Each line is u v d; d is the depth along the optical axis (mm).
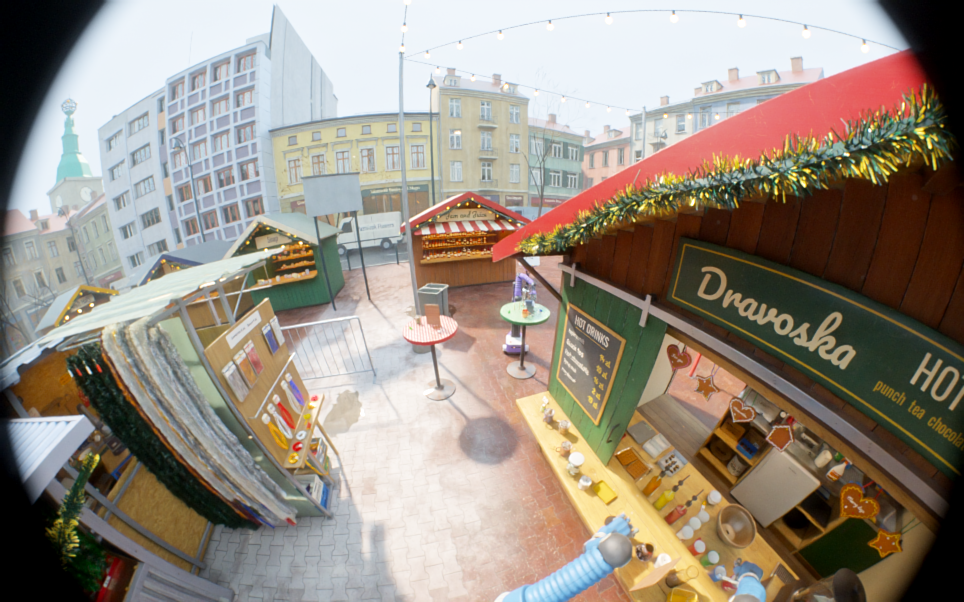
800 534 804
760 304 516
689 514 974
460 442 2613
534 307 3522
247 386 1116
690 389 3129
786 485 1013
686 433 2415
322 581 1099
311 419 1705
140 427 550
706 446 2071
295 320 5564
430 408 3096
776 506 1043
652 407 2910
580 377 1549
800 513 928
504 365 3976
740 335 594
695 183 309
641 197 432
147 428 587
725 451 1820
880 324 175
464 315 5747
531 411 1870
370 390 3357
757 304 526
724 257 617
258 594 800
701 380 839
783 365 460
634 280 1079
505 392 3393
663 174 404
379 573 1277
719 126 257
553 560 1431
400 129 2837
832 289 297
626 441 1574
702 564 680
